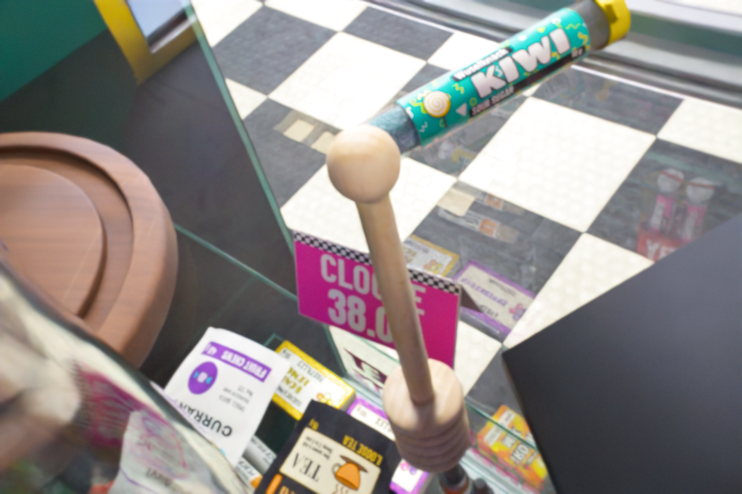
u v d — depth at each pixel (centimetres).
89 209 24.7
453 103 25.1
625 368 17.3
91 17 34.2
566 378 18.0
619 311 17.9
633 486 16.1
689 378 16.3
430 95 25.1
